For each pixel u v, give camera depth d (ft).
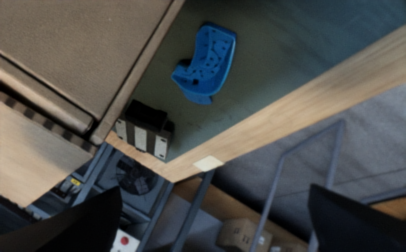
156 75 1.045
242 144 1.126
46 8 0.339
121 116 1.236
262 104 0.900
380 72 0.637
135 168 6.733
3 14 0.324
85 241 0.341
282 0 0.626
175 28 0.843
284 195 7.224
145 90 1.146
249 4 0.674
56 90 0.317
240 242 7.266
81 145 0.325
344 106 0.760
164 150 1.253
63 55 0.328
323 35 0.636
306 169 6.016
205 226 8.576
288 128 0.936
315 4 0.594
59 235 0.295
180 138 1.293
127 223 7.324
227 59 0.793
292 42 0.691
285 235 7.199
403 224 0.243
